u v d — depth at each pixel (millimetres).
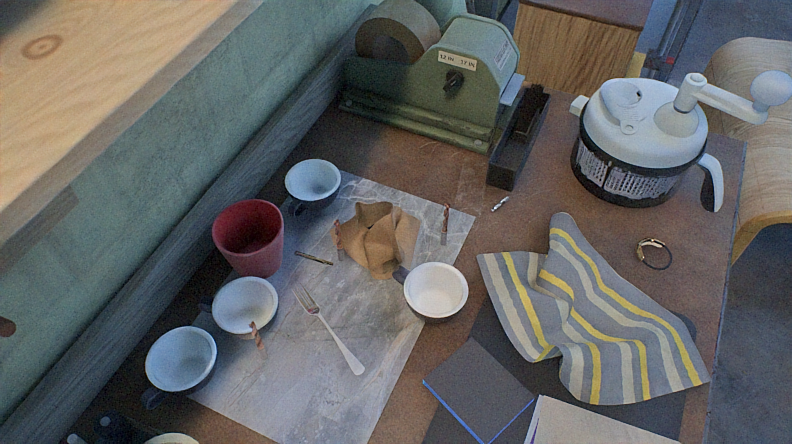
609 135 957
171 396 831
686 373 829
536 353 853
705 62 2662
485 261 944
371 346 875
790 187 1600
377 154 1123
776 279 1949
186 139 880
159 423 808
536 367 848
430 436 789
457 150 1127
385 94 1168
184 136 873
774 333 1828
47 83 384
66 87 381
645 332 838
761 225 1604
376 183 1075
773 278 1952
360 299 924
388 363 858
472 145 1118
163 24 424
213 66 881
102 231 783
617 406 812
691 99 904
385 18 1061
